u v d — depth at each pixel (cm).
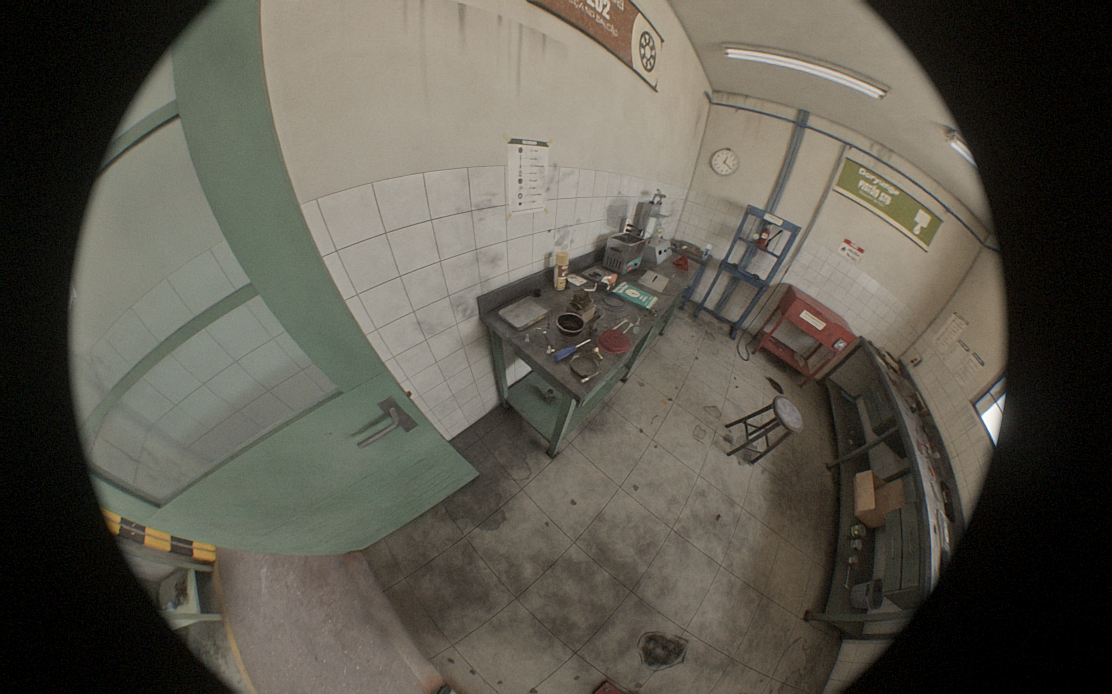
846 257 105.4
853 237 91.8
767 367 189.3
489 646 49.1
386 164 41.0
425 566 76.9
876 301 88.0
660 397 165.8
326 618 37.8
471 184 61.0
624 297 109.1
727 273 229.1
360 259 50.0
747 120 120.4
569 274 127.2
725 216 198.4
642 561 81.9
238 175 9.3
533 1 26.0
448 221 63.5
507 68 41.3
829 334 123.3
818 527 63.0
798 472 100.1
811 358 171.9
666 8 40.8
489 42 32.7
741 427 139.4
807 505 78.7
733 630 38.1
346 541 60.2
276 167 12.4
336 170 33.3
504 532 96.4
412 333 76.5
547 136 66.7
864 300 100.2
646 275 132.8
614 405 161.0
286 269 19.5
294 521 35.3
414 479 71.9
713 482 110.9
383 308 63.0
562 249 113.3
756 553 68.8
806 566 47.5
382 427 47.7
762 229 170.3
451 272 75.3
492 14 26.2
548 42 40.0
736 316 242.0
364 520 62.3
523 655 46.5
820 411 137.4
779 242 162.2
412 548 82.9
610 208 122.8
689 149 158.8
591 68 54.9
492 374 130.9
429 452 69.2
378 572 68.2
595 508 107.2
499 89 45.1
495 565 82.5
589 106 67.7
